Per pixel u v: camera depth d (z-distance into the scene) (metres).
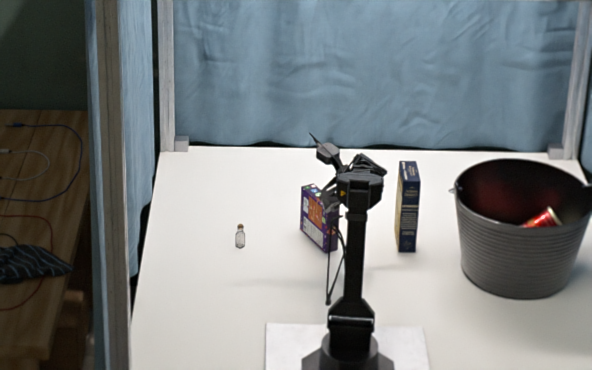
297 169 3.703
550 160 3.759
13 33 4.234
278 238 3.379
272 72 3.756
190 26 3.693
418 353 2.933
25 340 3.199
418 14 3.660
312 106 3.772
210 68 3.738
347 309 2.788
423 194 3.583
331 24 3.682
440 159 3.761
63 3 4.185
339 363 2.780
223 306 3.110
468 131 3.805
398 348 2.949
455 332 3.024
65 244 3.585
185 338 2.997
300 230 3.414
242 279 3.212
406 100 3.773
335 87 3.760
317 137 3.821
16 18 4.212
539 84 3.713
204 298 3.139
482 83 3.749
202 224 3.438
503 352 2.958
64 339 4.082
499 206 3.333
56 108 4.342
